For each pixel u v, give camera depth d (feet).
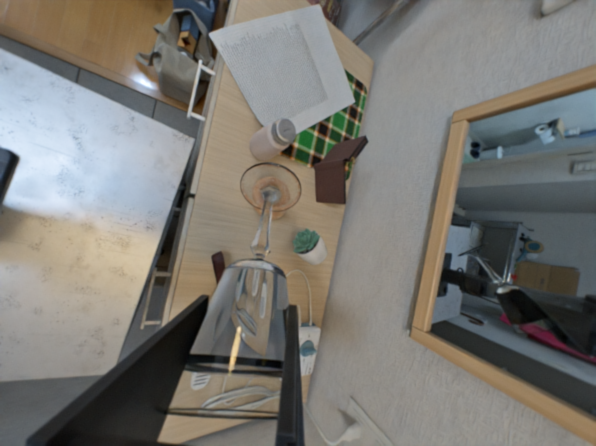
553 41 0.903
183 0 3.060
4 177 0.840
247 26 1.251
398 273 1.305
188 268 1.205
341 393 1.501
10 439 1.186
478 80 1.124
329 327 1.725
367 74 1.774
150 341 0.256
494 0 1.131
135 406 0.230
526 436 0.768
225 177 1.264
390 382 1.222
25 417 1.307
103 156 1.002
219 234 1.275
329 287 1.815
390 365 1.240
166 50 2.973
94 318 1.037
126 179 1.053
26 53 2.801
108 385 0.191
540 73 0.920
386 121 1.618
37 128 0.889
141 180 1.084
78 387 1.569
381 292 1.380
